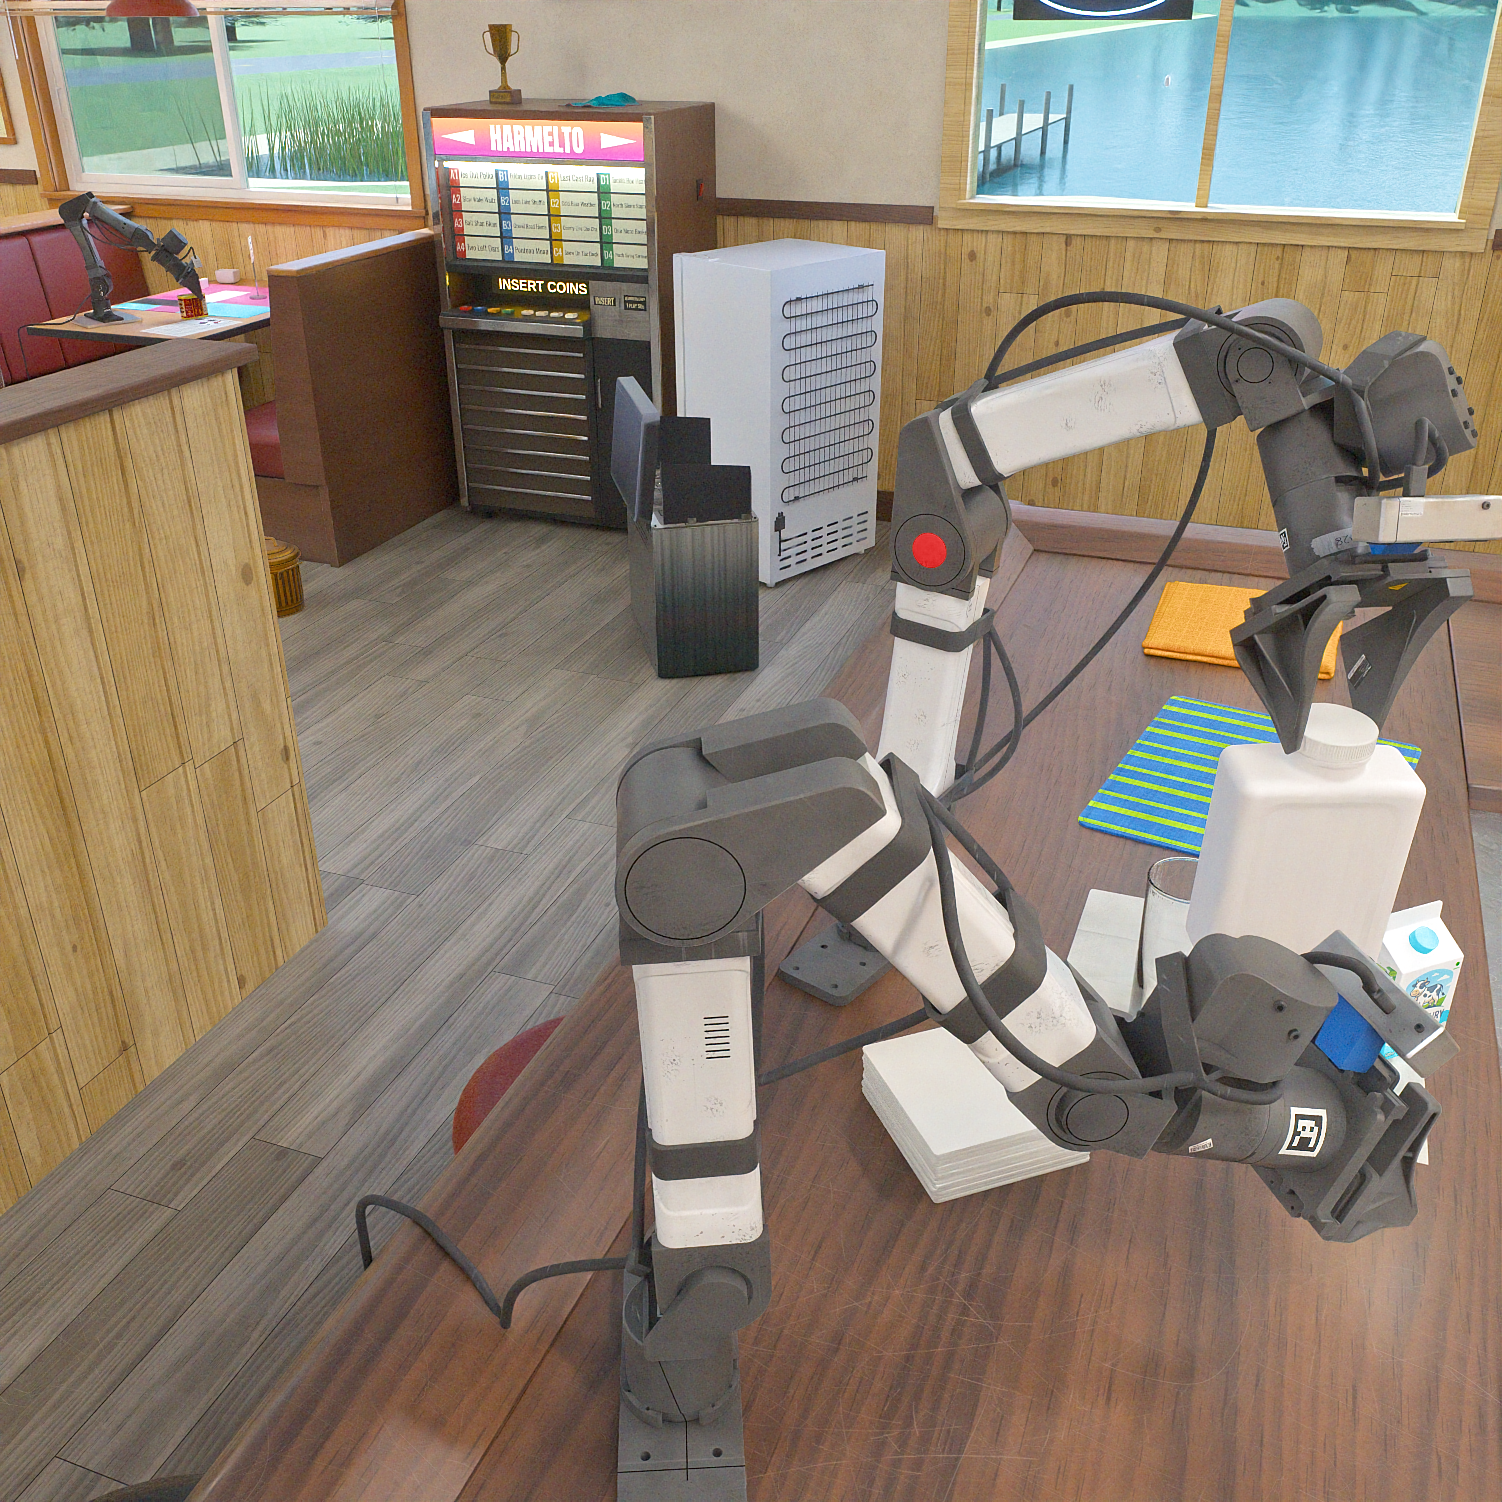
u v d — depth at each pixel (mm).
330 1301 2277
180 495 2568
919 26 4853
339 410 5068
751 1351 887
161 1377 2153
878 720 1600
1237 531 2136
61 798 2423
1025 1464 818
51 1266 2343
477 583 5068
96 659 2449
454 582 5078
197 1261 2351
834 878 668
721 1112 737
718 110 5205
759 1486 807
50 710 2368
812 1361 881
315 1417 810
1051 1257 952
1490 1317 907
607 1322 907
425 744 3976
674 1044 715
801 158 5175
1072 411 979
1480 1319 906
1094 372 963
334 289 4936
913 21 4853
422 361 5494
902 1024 798
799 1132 1058
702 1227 760
